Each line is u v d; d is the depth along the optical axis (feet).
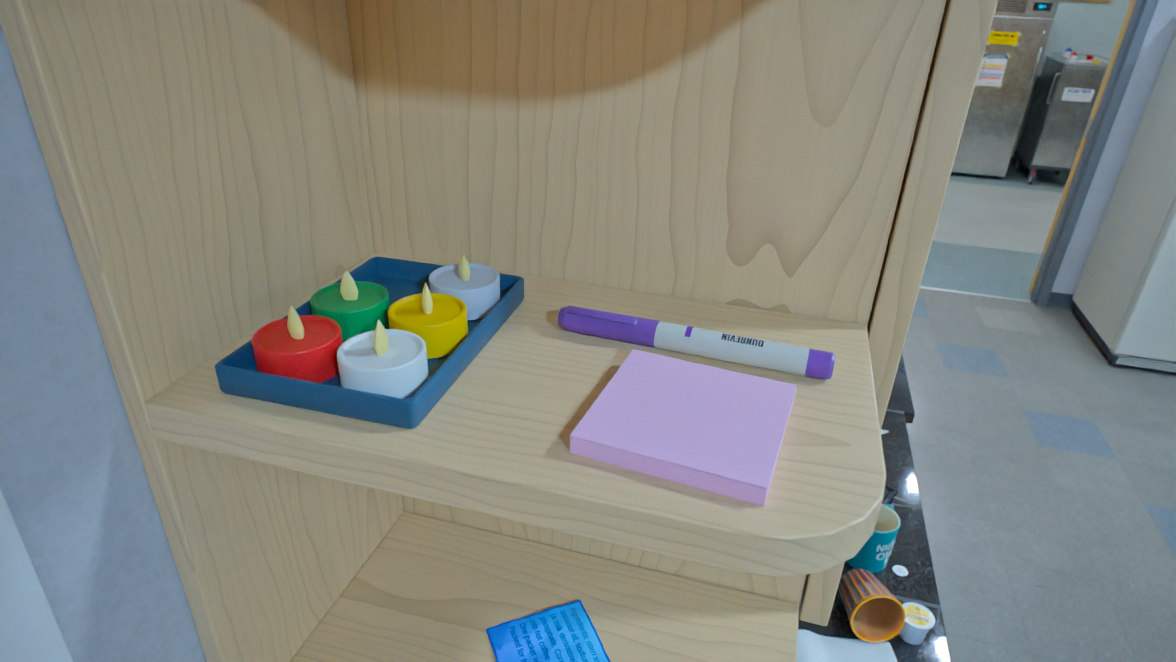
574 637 1.506
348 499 1.568
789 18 1.105
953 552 8.435
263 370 1.011
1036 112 23.292
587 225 1.352
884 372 1.319
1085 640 7.384
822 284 1.278
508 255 1.428
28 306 0.857
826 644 3.647
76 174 0.848
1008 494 9.404
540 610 1.578
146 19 0.904
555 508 0.867
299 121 1.215
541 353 1.151
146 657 1.127
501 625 1.532
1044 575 8.161
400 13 1.270
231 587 1.237
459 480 0.891
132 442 1.035
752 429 0.935
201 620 1.204
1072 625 7.548
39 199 0.850
